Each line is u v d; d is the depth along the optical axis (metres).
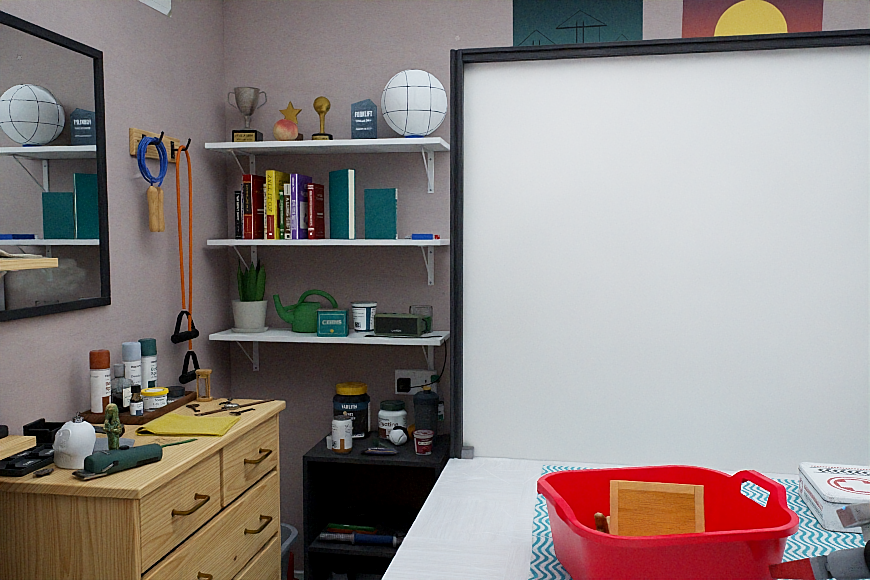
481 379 1.942
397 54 2.610
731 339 1.819
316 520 2.490
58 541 1.412
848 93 1.733
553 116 1.861
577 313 1.884
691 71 1.793
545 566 1.307
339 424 2.389
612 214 1.851
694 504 1.159
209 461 1.673
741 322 1.812
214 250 2.658
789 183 1.770
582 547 1.145
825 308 1.775
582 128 1.850
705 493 1.393
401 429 2.500
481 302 1.928
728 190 1.796
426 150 2.541
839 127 1.741
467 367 1.947
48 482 1.399
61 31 1.837
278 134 2.484
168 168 2.341
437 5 2.575
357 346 2.711
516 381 1.926
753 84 1.769
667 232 1.830
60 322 1.845
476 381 1.945
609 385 1.882
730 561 1.123
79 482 1.399
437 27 2.580
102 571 1.401
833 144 1.746
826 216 1.760
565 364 1.899
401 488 2.694
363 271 2.687
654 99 1.813
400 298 2.671
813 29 2.378
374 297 2.687
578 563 1.182
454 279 1.909
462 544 1.403
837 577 0.999
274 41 2.682
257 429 1.937
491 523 1.505
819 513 1.502
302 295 2.619
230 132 2.735
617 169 1.841
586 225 1.865
